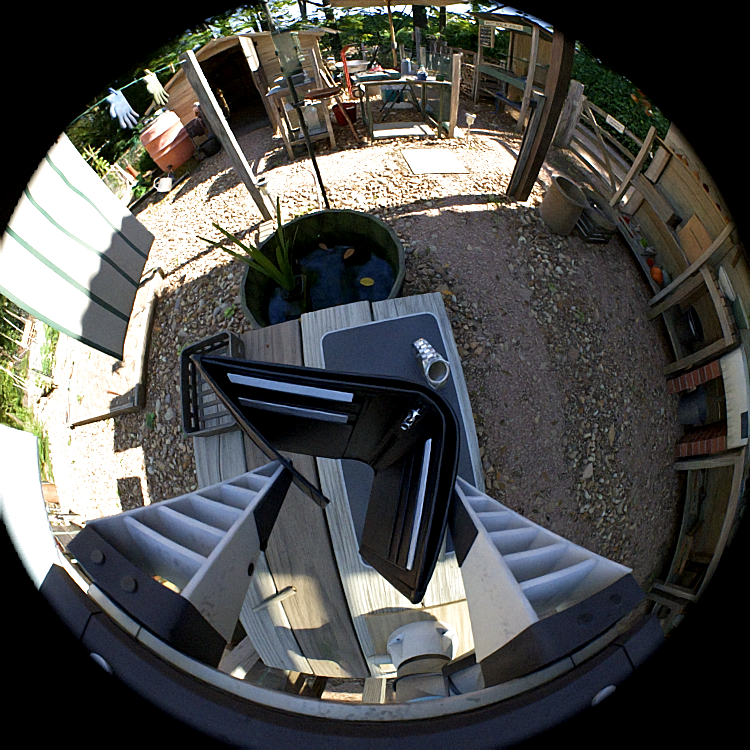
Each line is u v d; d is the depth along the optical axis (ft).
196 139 6.463
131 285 1.373
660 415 3.160
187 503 0.192
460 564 0.222
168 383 4.342
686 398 2.742
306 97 1.815
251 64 2.754
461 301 4.159
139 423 4.169
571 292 3.998
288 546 1.206
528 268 4.207
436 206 4.696
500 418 3.629
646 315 3.654
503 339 3.899
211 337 1.356
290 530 1.229
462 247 4.364
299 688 1.211
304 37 2.520
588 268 4.096
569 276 4.116
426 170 5.006
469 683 0.402
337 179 5.167
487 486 3.422
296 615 1.083
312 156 2.975
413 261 4.390
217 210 5.529
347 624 1.053
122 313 1.300
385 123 5.789
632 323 3.699
